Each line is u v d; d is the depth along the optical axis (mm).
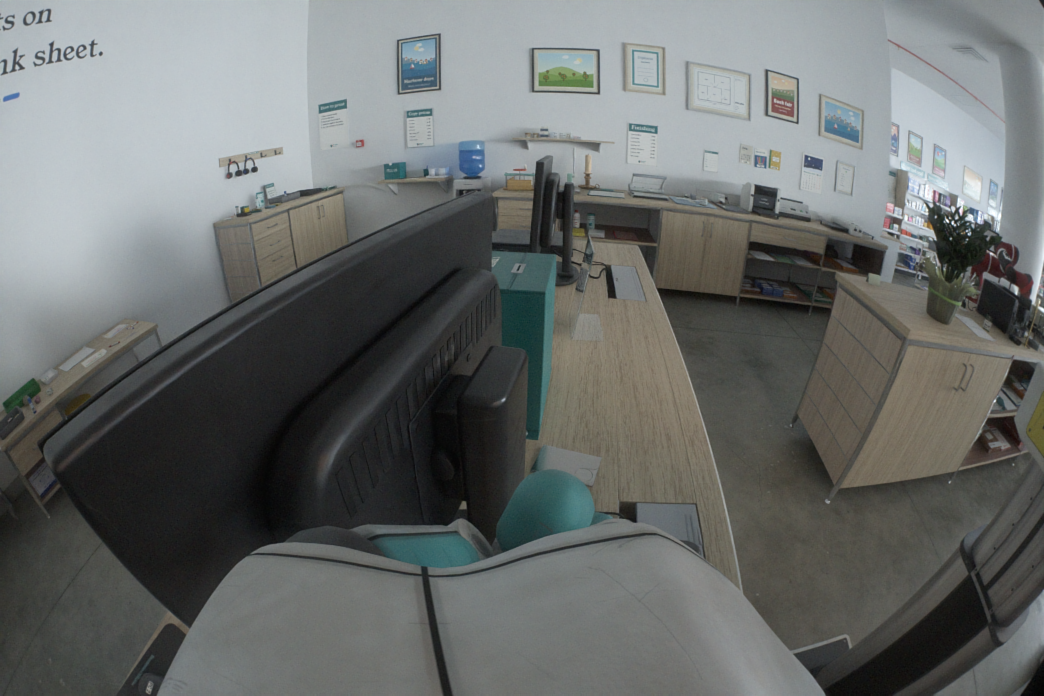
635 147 3717
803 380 2377
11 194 963
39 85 878
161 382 107
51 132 1156
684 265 3502
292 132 3950
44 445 65
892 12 2073
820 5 2335
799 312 3442
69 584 785
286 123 3806
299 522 153
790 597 1052
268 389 164
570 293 1240
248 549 149
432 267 319
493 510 281
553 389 795
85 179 1600
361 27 3556
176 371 113
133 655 683
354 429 182
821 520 1342
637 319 1075
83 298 1775
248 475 152
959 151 3780
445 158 4155
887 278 3669
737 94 3187
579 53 3377
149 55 1771
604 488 563
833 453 1463
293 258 3687
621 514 512
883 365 1162
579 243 1774
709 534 465
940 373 1008
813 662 627
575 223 3854
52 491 1114
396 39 3591
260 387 158
